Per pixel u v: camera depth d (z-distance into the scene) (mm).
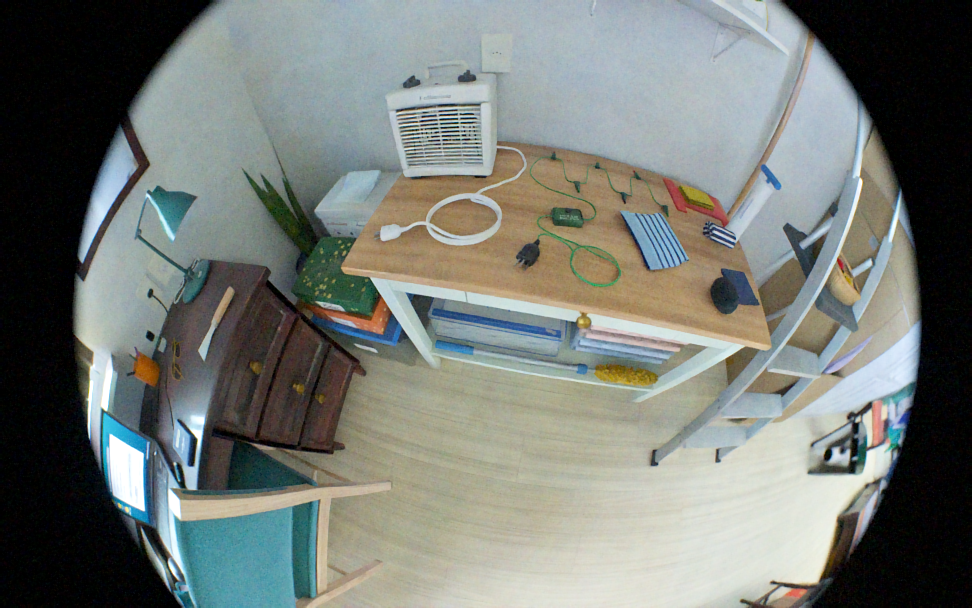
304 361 684
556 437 1001
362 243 512
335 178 933
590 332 818
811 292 302
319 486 513
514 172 617
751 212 432
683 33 261
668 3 200
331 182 954
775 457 817
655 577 653
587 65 454
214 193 538
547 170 625
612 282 457
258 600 138
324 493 516
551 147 689
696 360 649
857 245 241
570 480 918
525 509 869
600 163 658
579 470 935
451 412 1049
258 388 493
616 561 728
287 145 751
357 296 706
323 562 433
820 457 694
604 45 386
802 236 366
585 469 935
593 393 1080
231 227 683
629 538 775
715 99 384
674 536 744
